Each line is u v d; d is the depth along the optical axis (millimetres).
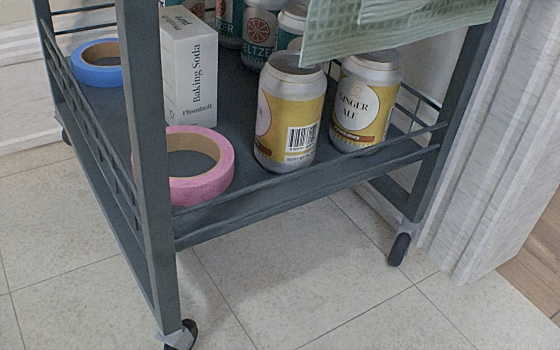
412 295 621
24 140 755
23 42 670
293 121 462
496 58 492
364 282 630
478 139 543
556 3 418
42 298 558
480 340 577
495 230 578
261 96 464
